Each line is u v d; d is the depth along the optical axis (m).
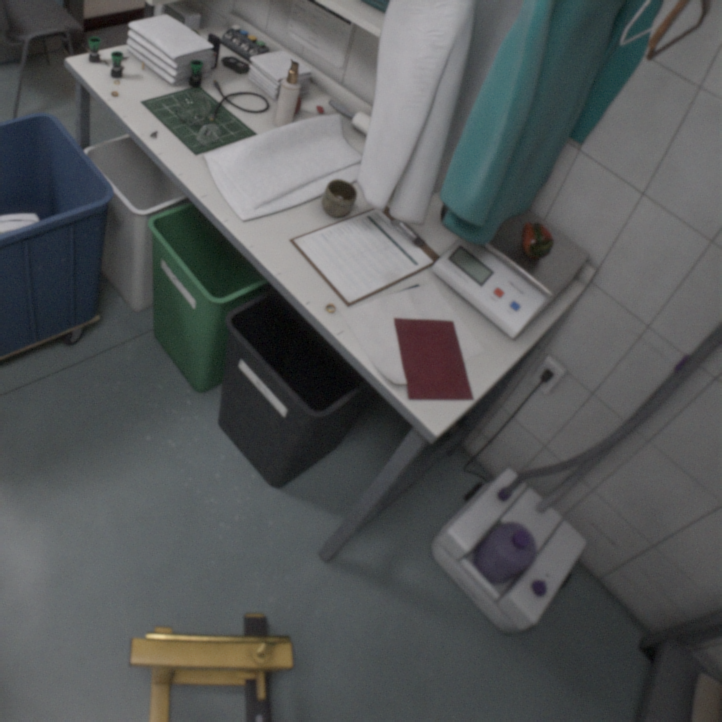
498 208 1.138
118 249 2.244
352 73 2.001
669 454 1.295
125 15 4.370
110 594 1.450
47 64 3.826
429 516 1.714
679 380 1.077
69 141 2.006
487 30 1.252
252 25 2.362
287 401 1.533
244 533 1.650
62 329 2.031
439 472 1.852
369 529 1.677
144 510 1.684
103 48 4.072
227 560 1.572
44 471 1.748
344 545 1.630
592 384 1.464
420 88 1.124
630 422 1.164
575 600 1.489
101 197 1.887
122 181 2.425
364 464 1.876
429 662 1.350
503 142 0.939
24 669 1.262
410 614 1.451
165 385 2.083
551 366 1.555
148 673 1.289
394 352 1.219
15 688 1.228
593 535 1.522
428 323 1.287
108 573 1.502
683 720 1.237
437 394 1.134
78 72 2.020
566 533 1.482
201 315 1.829
